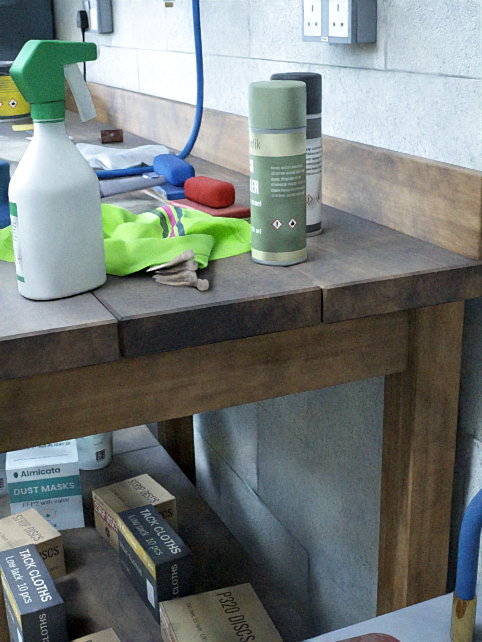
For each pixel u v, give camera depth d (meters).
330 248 1.120
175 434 2.129
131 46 2.242
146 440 2.186
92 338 0.876
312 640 0.996
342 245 1.132
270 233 1.035
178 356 0.970
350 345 1.058
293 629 1.504
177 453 2.147
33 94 0.887
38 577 1.457
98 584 1.636
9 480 1.753
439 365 1.103
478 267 1.047
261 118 0.996
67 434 0.943
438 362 1.101
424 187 1.121
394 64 1.206
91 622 1.533
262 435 1.842
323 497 1.621
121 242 1.057
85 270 0.956
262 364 1.016
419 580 1.199
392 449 1.168
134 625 1.523
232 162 1.667
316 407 1.590
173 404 0.985
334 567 1.623
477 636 0.994
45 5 2.919
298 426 1.671
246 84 1.649
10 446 0.921
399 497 1.170
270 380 1.027
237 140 1.631
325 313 0.980
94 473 2.034
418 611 1.039
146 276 1.021
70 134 2.239
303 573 1.757
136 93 2.147
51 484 1.775
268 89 0.982
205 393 0.997
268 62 1.552
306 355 1.037
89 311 0.907
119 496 1.762
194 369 0.982
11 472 1.749
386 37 1.217
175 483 1.984
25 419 0.919
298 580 1.786
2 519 1.689
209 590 1.613
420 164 1.121
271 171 1.011
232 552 1.725
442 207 1.093
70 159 0.924
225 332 0.937
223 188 1.269
